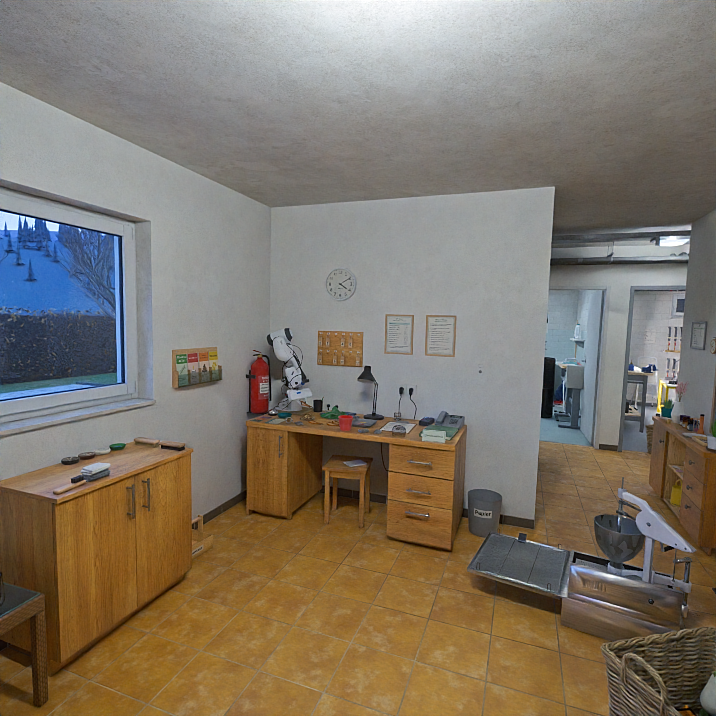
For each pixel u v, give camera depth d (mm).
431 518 3005
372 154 2656
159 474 2343
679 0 1350
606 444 5648
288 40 1591
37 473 2094
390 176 3049
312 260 3882
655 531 2244
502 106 2033
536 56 1649
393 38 1565
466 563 2898
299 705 1799
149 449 2514
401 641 2174
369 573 2755
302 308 3950
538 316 3285
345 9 1426
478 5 1393
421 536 3039
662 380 7503
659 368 8830
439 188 3292
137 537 2228
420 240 3544
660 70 1719
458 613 2395
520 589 2627
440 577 2730
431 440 2981
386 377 3727
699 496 3102
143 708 1769
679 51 1598
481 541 3196
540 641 2198
